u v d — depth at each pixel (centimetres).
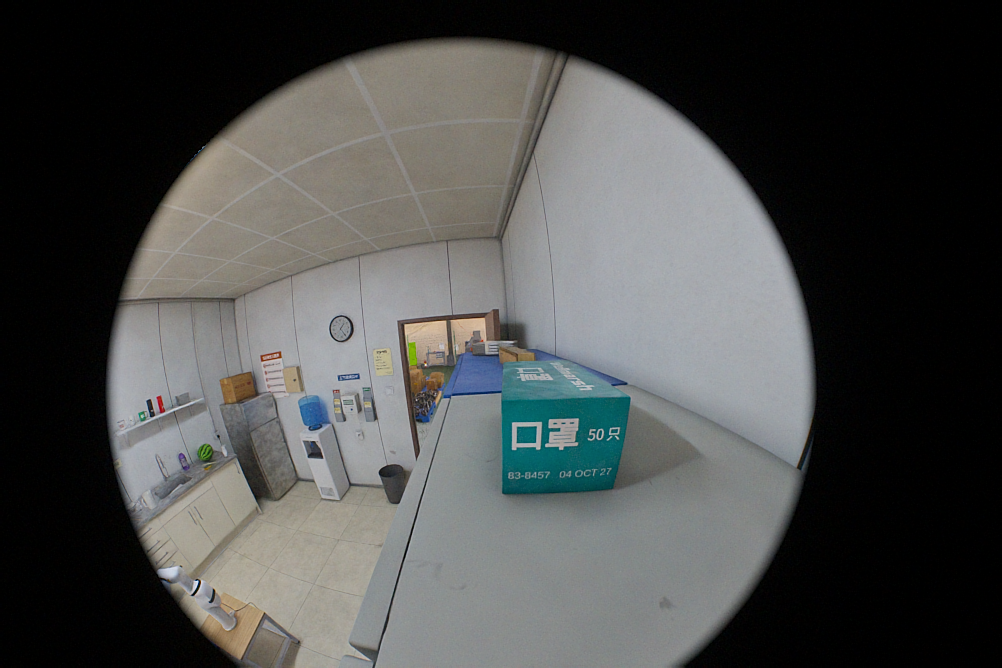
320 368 253.7
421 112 52.2
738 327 17.7
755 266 12.3
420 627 8.1
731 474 13.1
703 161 12.2
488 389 52.8
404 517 17.1
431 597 10.0
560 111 40.6
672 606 6.0
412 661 6.2
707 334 24.1
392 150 74.5
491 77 34.6
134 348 88.2
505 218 161.5
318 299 232.5
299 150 55.4
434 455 26.3
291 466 285.0
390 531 15.5
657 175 22.9
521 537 14.0
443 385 795.5
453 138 70.9
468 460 24.7
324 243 167.9
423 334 1330.6
